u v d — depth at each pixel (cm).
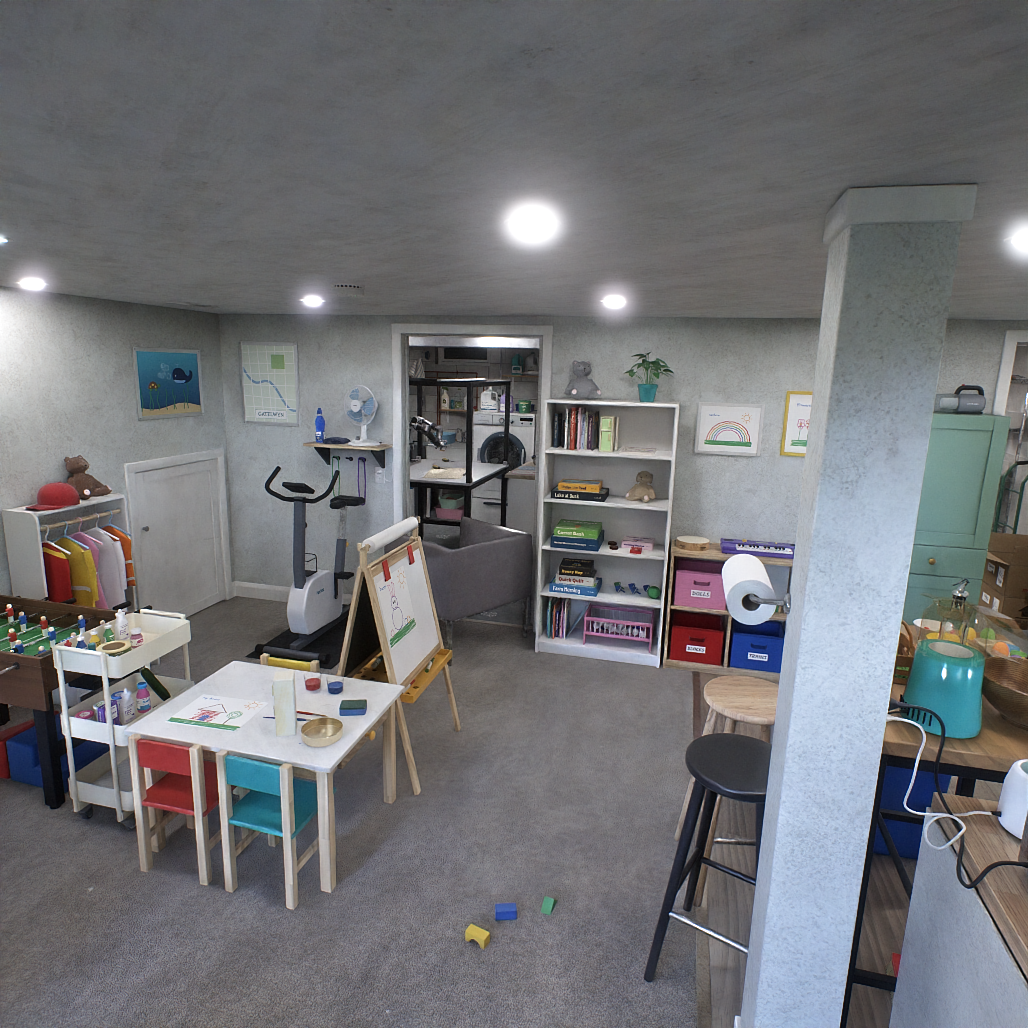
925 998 145.7
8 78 81.3
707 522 420.2
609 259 201.1
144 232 178.1
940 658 156.6
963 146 96.0
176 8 64.1
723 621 427.2
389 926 216.6
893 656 132.0
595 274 233.1
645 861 248.4
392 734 271.4
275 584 508.5
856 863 141.9
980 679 156.0
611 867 244.9
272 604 501.6
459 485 554.9
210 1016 185.2
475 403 817.6
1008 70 72.2
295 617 408.7
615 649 417.9
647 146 99.6
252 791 238.0
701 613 429.7
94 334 379.2
